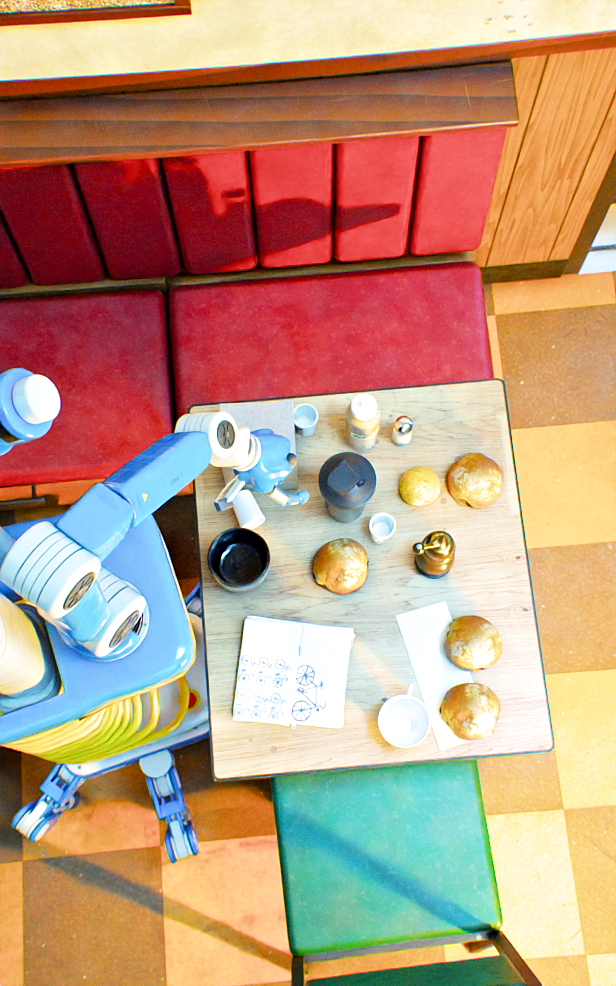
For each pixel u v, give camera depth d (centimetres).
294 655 232.8
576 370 327.6
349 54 233.4
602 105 257.9
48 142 235.7
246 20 221.8
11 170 241.8
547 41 235.3
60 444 275.1
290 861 252.8
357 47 231.7
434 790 256.0
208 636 235.4
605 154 276.3
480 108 237.1
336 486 220.6
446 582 237.7
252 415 228.2
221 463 196.7
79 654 208.4
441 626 235.6
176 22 220.8
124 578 211.5
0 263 272.3
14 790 302.2
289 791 256.1
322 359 279.7
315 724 230.5
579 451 322.2
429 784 256.3
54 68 230.4
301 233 270.6
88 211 258.4
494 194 288.0
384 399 246.8
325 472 224.6
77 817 300.6
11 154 235.1
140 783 302.4
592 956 292.8
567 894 296.0
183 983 291.7
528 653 234.4
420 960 292.6
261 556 237.4
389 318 282.1
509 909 295.2
